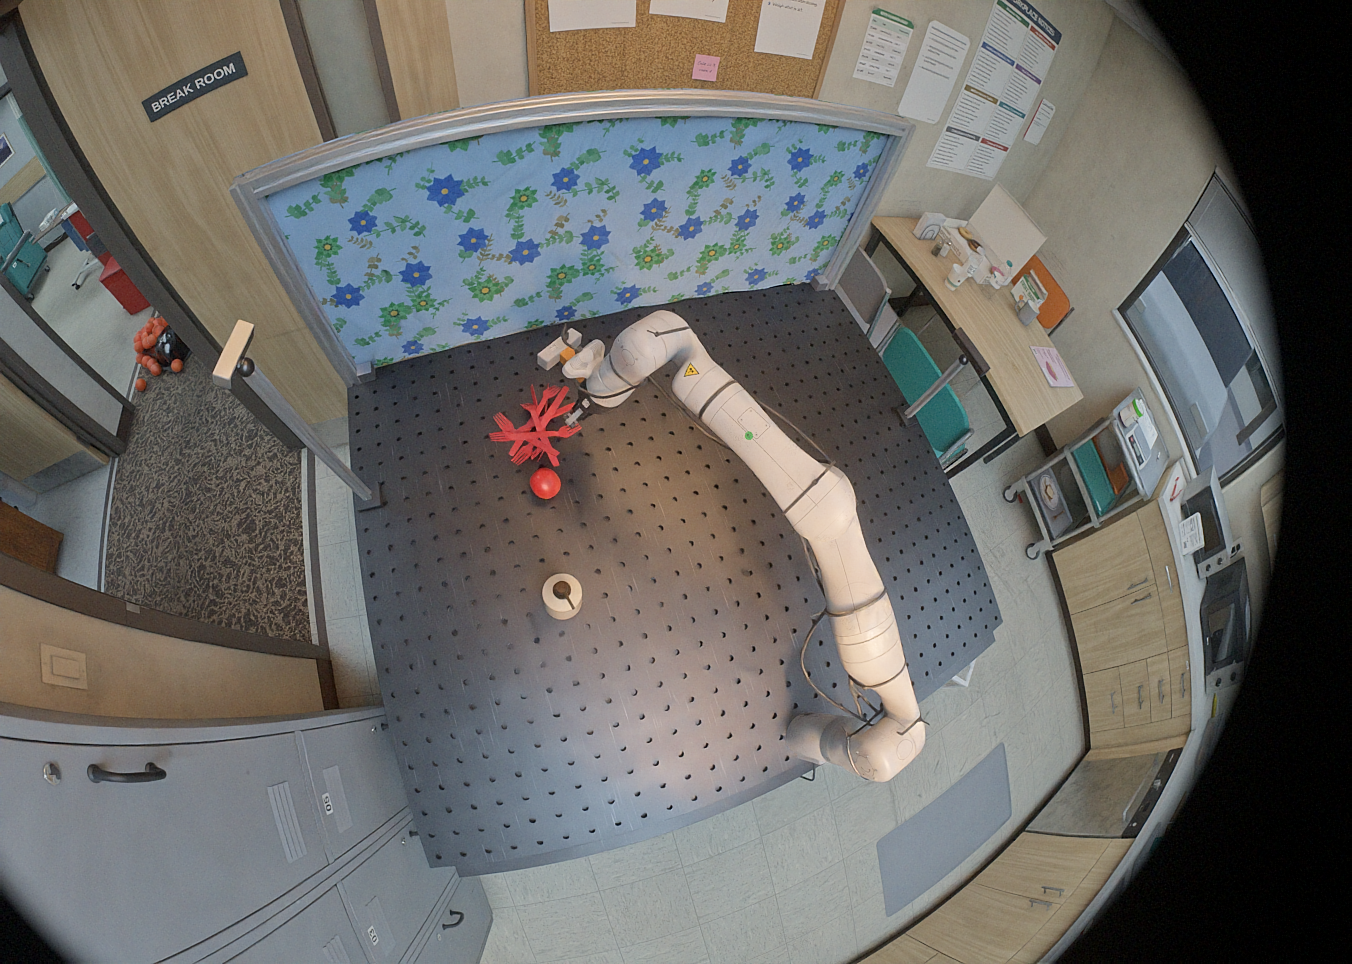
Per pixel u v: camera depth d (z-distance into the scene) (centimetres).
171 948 12.9
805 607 86.1
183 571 161.9
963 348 81.0
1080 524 150.2
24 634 34.5
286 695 113.6
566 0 76.3
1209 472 55.5
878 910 88.9
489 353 116.2
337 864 51.6
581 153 78.1
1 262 241.6
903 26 80.1
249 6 47.2
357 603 160.4
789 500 52.0
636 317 121.5
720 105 69.5
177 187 73.9
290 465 187.0
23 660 32.1
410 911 62.4
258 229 66.4
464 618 86.7
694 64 96.3
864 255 132.3
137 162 63.1
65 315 255.4
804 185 94.3
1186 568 58.1
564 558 92.5
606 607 87.8
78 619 48.9
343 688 144.8
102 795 19.6
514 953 95.4
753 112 70.6
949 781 113.9
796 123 78.1
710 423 58.7
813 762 65.3
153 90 51.6
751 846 115.1
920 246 150.8
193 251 90.5
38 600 40.3
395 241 84.3
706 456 102.6
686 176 87.6
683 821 67.1
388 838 72.9
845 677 78.3
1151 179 61.7
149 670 63.5
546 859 63.9
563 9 78.3
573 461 102.4
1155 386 95.3
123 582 156.3
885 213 160.1
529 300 110.8
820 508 49.8
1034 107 97.8
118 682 53.3
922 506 95.2
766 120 76.8
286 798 49.8
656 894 108.3
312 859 46.5
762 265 118.5
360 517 96.3
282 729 58.0
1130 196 80.7
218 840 31.6
